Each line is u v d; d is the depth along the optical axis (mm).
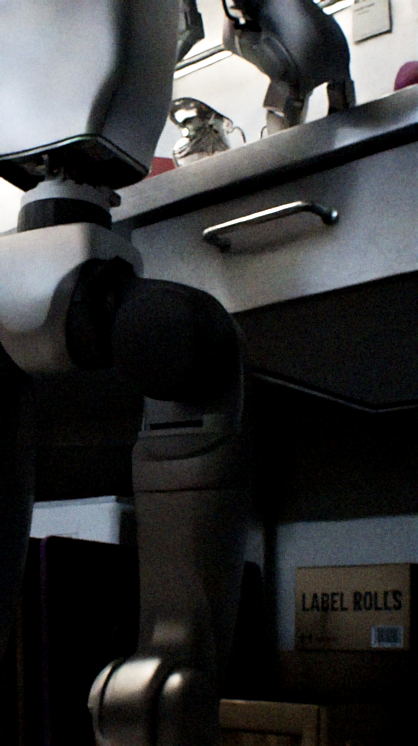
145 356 923
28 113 1030
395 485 1744
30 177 1124
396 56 1908
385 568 1473
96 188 1049
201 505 899
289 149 1061
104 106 992
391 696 1317
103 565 1300
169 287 942
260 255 1092
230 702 1043
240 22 1064
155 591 916
